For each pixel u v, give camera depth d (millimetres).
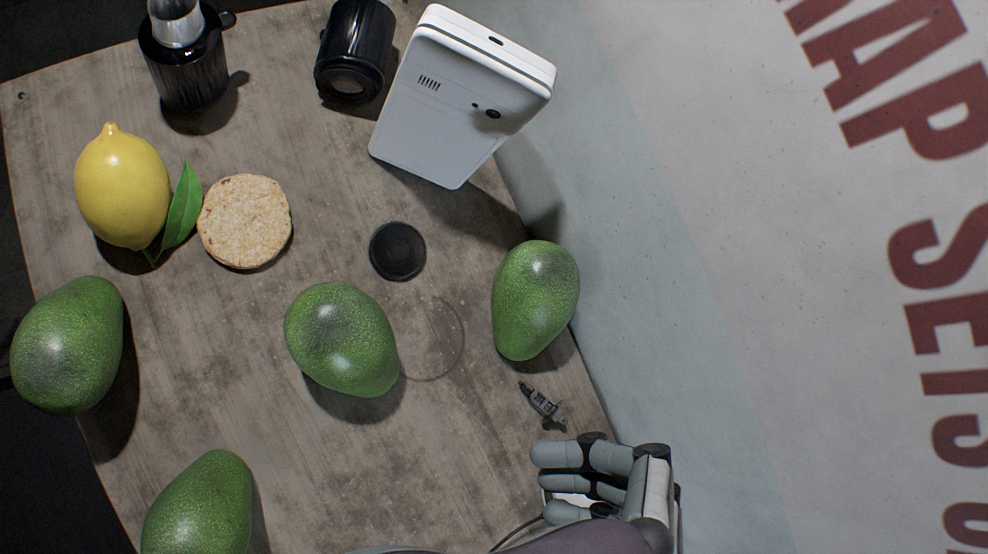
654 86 249
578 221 353
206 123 308
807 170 193
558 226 376
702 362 293
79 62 268
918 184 151
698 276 273
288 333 252
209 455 248
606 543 105
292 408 300
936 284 155
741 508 302
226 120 315
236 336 293
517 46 235
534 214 399
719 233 249
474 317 372
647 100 257
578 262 371
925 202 151
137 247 262
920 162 148
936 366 163
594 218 336
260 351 299
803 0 162
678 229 274
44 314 188
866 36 147
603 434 198
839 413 215
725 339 270
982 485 150
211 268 294
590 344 398
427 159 343
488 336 374
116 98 279
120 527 564
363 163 357
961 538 161
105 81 277
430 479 331
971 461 154
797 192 201
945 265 150
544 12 297
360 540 299
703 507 339
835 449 222
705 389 299
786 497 262
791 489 257
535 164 372
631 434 392
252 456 281
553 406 370
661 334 319
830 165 182
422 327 352
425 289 359
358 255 342
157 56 235
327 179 342
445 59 228
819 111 177
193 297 285
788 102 188
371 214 352
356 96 346
